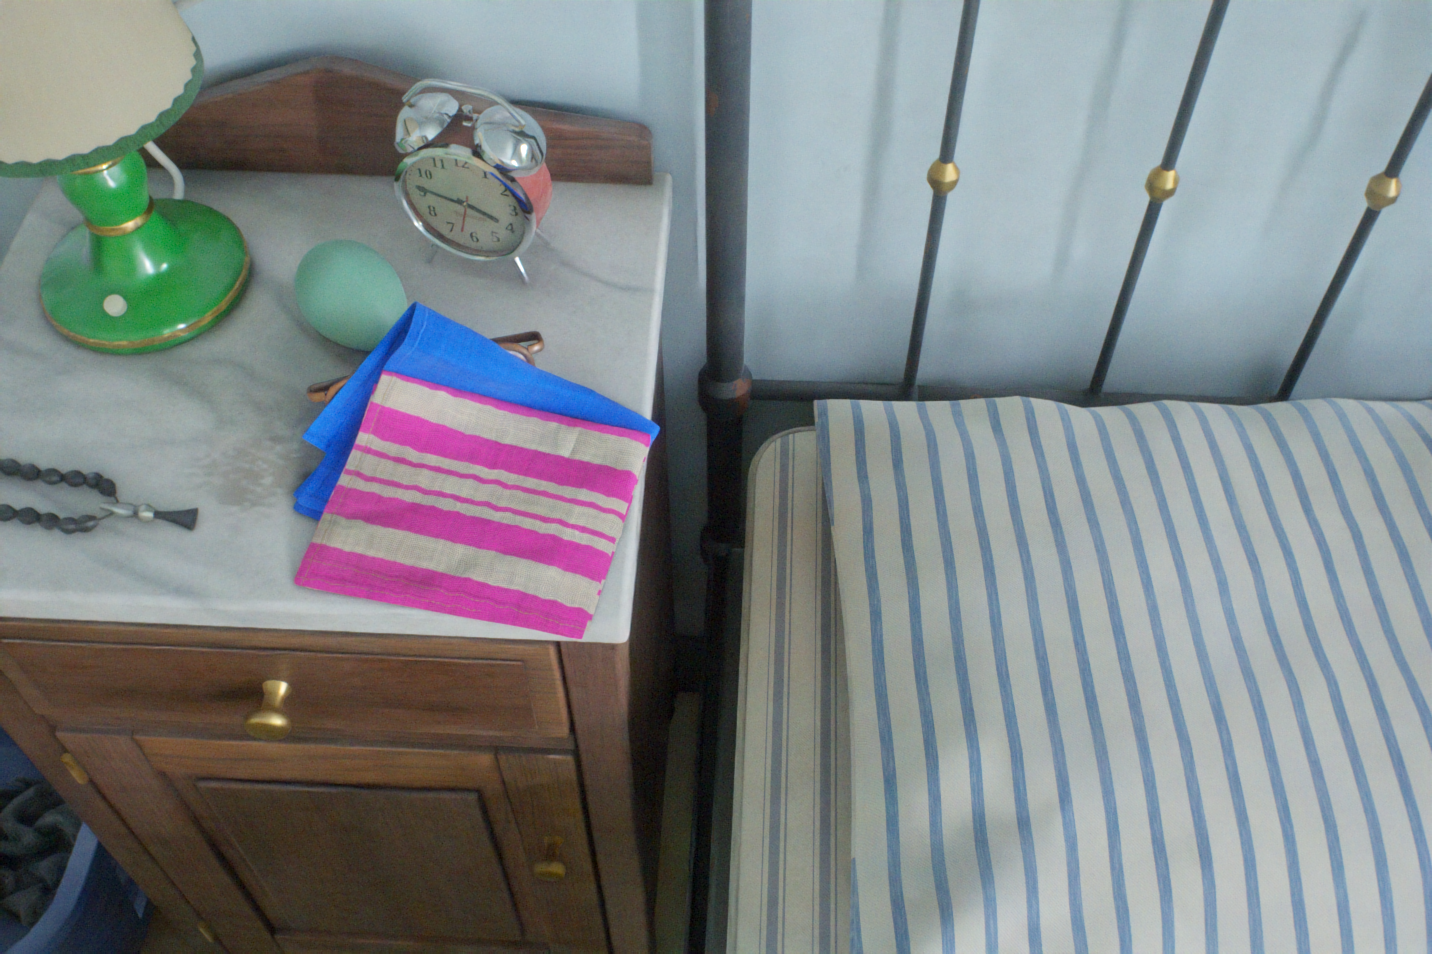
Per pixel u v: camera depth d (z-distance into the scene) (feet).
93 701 2.836
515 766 3.012
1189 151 3.092
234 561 2.525
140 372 2.795
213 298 2.841
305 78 2.936
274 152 3.098
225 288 2.860
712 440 3.659
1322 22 2.821
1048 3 2.819
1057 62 2.927
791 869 2.751
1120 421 3.024
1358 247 3.049
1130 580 2.700
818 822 2.801
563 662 2.670
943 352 3.642
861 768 2.625
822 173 3.193
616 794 3.113
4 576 2.506
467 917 3.766
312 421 2.719
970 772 2.502
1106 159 3.121
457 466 2.616
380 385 2.592
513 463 2.621
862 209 3.272
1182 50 2.889
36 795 4.739
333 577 2.492
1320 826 2.395
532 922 3.828
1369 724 2.504
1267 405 3.095
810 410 3.852
